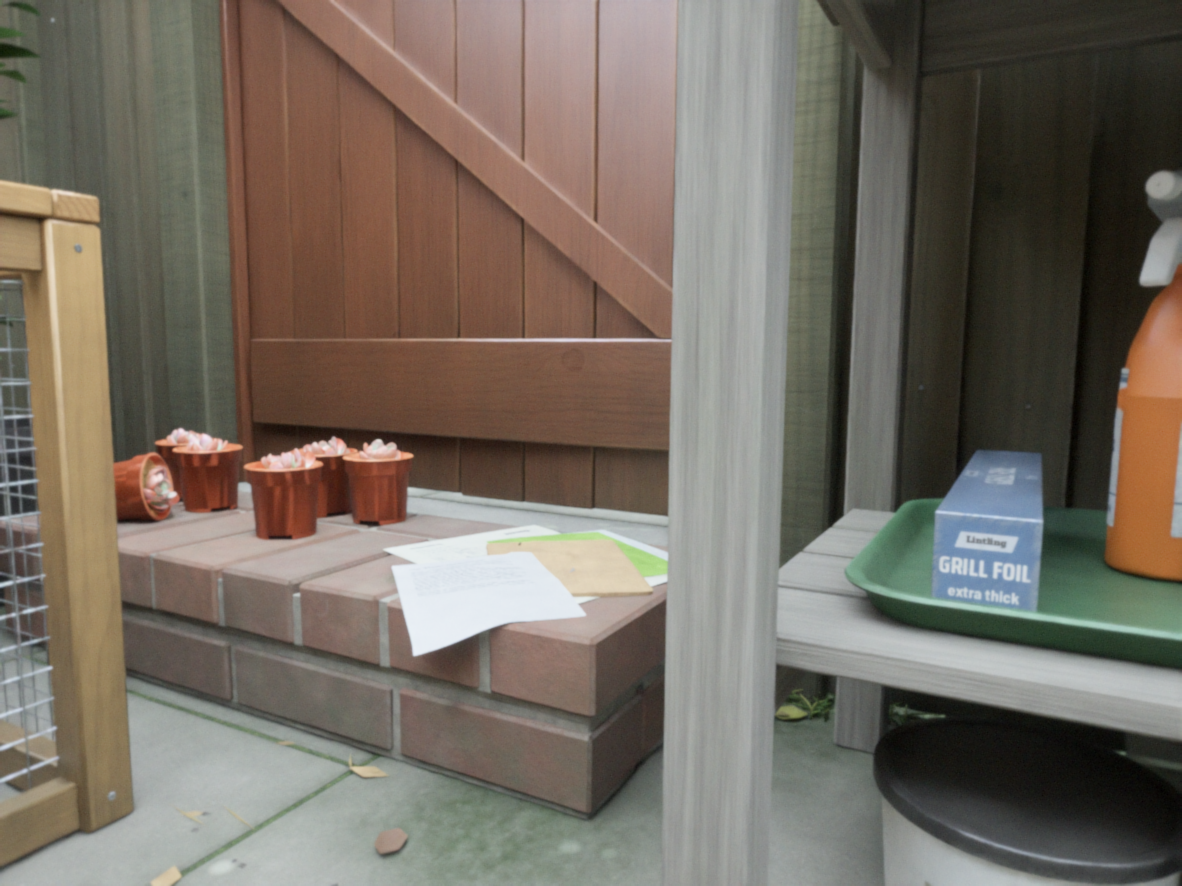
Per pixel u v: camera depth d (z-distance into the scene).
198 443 1.139
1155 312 0.527
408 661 0.738
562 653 0.657
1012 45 0.697
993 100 0.788
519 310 1.129
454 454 1.208
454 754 0.731
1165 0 0.645
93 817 0.653
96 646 0.646
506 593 0.748
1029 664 0.388
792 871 0.614
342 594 0.770
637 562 0.876
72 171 1.484
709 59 0.368
